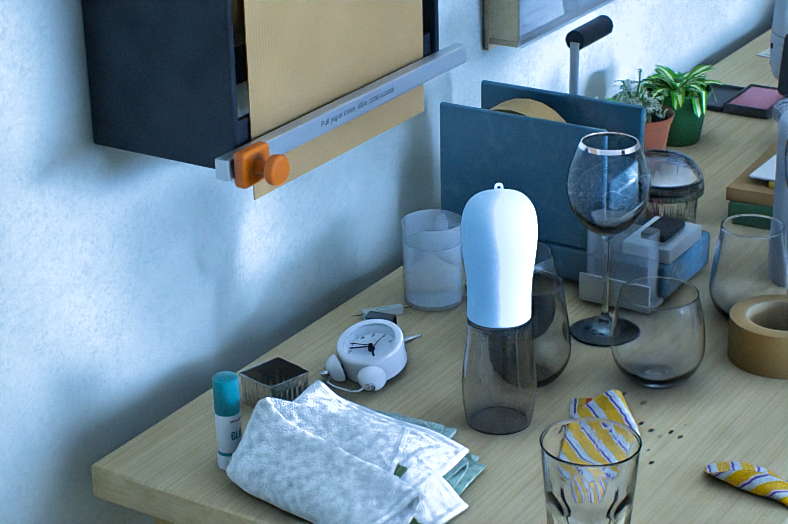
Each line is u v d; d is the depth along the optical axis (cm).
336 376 189.9
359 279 218.7
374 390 187.3
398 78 181.4
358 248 217.1
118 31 165.3
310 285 209.6
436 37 189.2
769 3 319.9
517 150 210.4
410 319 205.4
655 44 280.7
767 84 283.8
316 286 210.7
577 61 215.3
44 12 162.9
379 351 191.2
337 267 213.8
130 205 178.6
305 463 166.0
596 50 263.0
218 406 171.6
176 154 166.6
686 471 172.2
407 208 225.2
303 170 173.2
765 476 167.4
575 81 216.1
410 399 187.2
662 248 205.5
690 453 175.4
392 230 223.1
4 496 171.0
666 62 285.8
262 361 196.2
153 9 162.1
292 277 206.0
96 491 176.6
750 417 182.0
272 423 169.1
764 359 189.4
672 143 257.4
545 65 250.0
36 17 162.1
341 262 214.4
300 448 167.2
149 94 165.9
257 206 197.3
